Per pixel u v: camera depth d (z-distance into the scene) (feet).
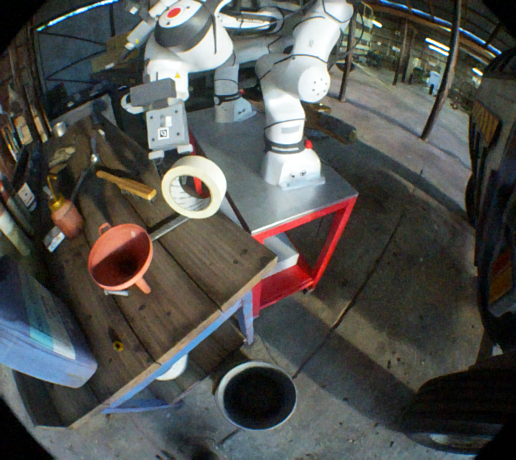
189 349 1.662
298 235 5.266
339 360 3.456
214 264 1.498
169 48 0.827
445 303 4.041
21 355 0.403
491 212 1.569
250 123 3.296
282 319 3.994
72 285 1.270
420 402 1.885
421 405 1.764
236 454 2.266
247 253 1.566
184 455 2.123
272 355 3.542
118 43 8.950
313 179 2.384
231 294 1.366
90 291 1.268
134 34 1.248
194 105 10.604
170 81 0.865
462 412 1.082
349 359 3.456
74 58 10.184
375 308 4.108
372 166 7.393
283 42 2.195
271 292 3.590
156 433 2.334
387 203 6.163
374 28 29.453
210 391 3.042
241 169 2.496
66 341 0.750
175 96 0.979
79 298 1.216
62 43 8.116
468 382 1.351
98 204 1.832
